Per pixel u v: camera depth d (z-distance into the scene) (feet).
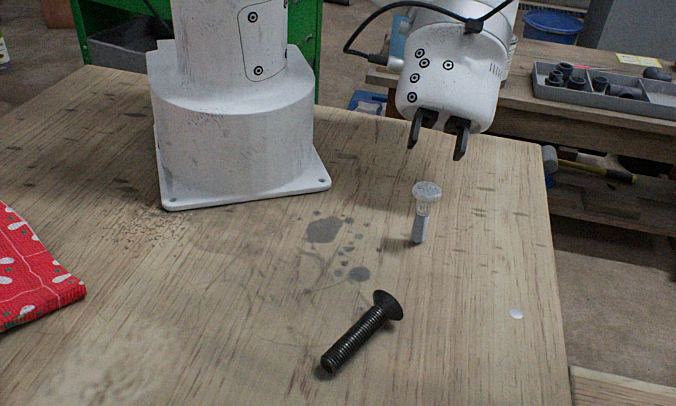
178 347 1.000
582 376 1.023
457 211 1.399
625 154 4.696
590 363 4.541
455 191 1.469
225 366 0.976
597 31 8.669
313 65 6.056
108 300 1.073
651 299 5.205
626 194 5.547
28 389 0.909
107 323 1.029
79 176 1.384
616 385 1.013
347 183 1.457
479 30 1.211
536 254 1.290
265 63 1.240
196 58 1.208
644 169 6.864
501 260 1.263
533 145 1.703
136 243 1.207
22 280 1.058
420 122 1.263
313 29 5.720
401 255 1.248
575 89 4.540
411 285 1.175
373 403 0.942
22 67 7.952
